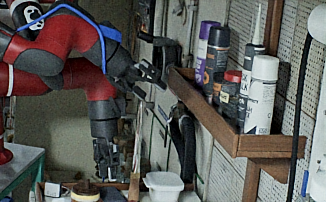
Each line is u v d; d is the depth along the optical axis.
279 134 1.852
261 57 1.755
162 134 3.053
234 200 2.209
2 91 2.462
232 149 1.694
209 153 2.436
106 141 2.013
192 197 2.393
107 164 2.020
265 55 1.785
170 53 2.830
